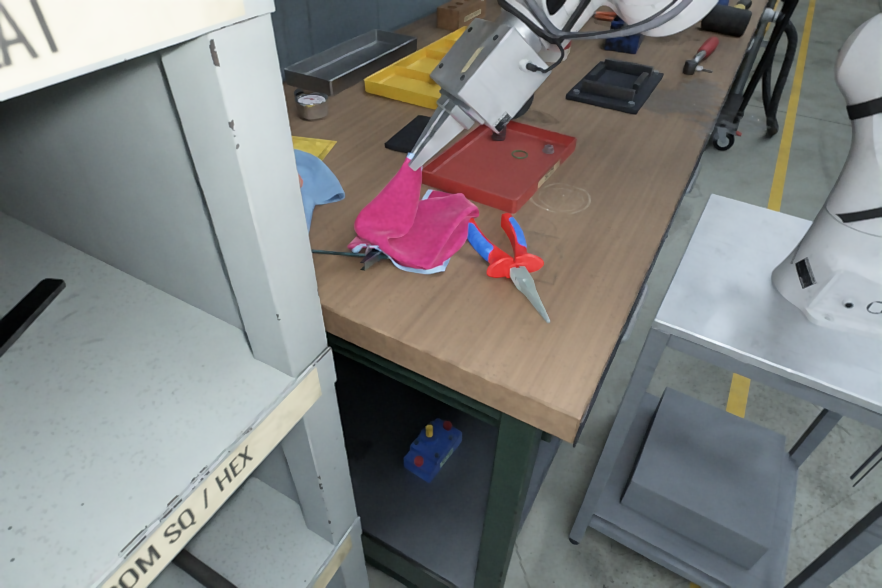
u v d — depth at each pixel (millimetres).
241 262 339
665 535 1156
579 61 1159
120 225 432
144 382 391
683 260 910
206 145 288
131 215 413
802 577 963
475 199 727
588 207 728
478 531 1083
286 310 361
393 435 1245
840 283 775
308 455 471
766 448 1206
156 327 432
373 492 1140
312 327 395
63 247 507
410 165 585
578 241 670
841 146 2908
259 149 290
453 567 1030
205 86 261
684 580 1232
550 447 1231
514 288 601
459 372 520
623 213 719
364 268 592
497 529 711
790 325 799
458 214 658
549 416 491
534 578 1228
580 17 529
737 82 3002
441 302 581
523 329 553
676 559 1135
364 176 776
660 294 1970
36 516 316
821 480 1428
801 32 4469
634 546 1161
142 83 312
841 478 1434
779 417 1576
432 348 531
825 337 782
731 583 1087
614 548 1283
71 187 436
